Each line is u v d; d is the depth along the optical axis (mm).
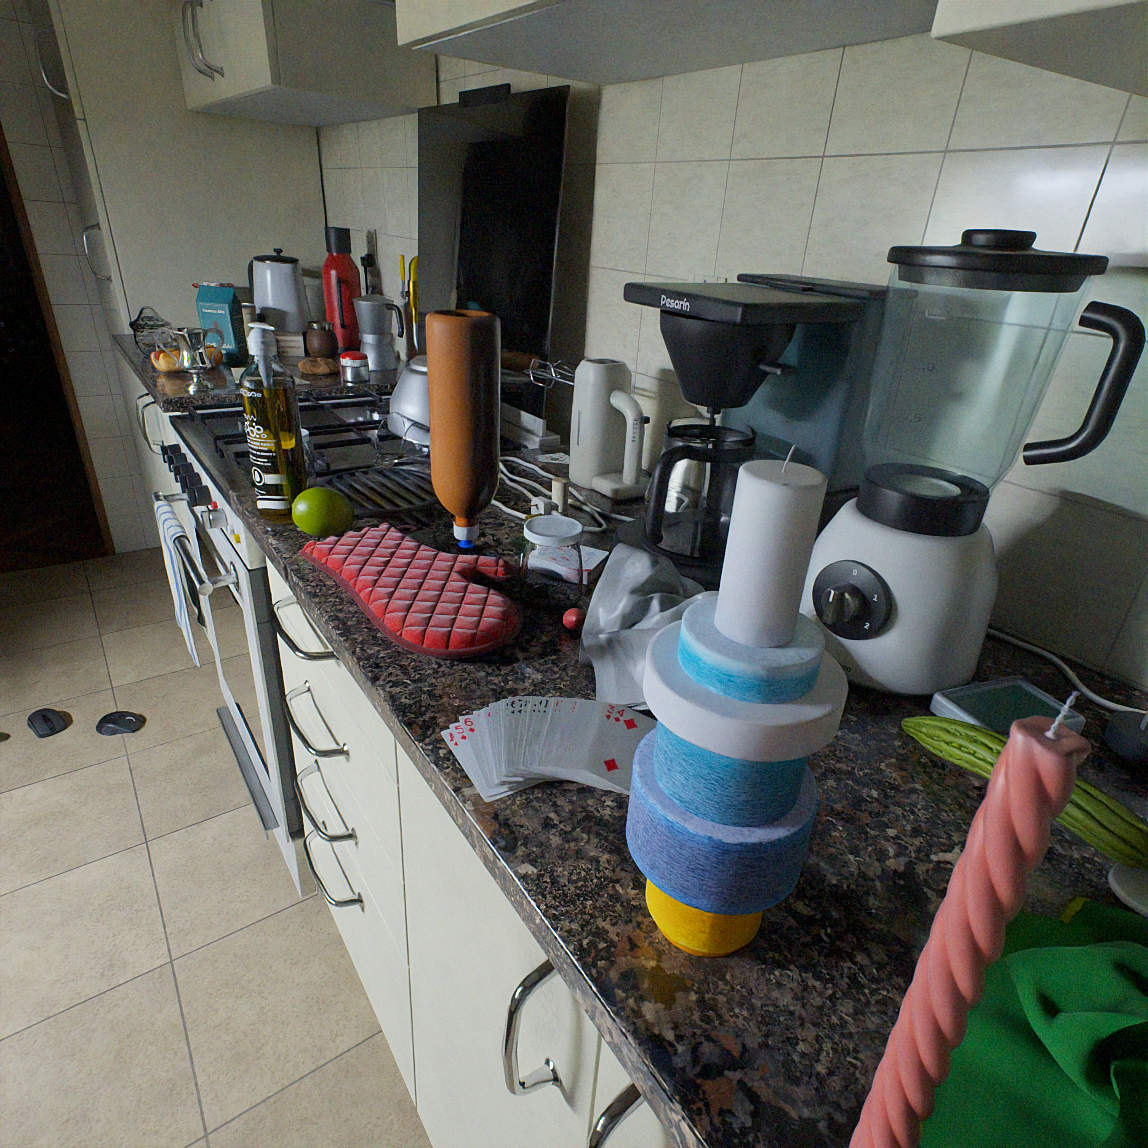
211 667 2179
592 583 830
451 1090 837
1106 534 700
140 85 1870
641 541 851
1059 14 301
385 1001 1046
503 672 660
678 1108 349
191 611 2463
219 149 2007
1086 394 689
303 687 1023
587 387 1060
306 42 1366
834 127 837
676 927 409
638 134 1088
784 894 380
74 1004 1278
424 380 1259
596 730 571
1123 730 596
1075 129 657
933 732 577
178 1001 1288
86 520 3079
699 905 372
